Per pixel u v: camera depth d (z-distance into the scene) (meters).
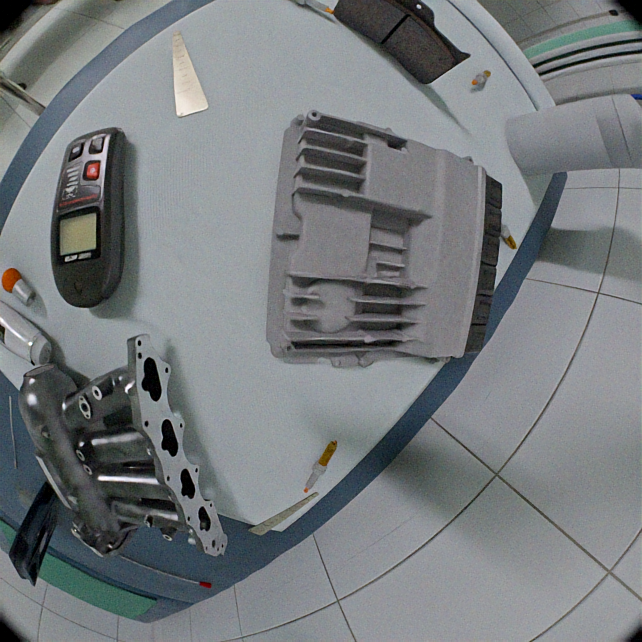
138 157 0.140
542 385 0.253
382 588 0.220
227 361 0.207
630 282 0.186
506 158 0.241
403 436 0.304
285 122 0.168
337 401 0.251
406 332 0.222
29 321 0.128
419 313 0.212
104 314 0.163
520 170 0.253
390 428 0.285
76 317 0.154
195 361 0.199
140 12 0.310
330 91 0.168
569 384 0.221
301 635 0.208
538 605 0.084
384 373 0.259
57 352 0.152
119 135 0.114
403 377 0.269
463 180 0.184
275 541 0.296
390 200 0.176
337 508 0.309
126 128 0.127
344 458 0.276
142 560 0.239
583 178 0.318
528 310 0.330
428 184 0.181
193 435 0.214
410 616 0.166
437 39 0.121
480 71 0.195
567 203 0.342
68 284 0.124
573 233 0.308
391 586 0.216
